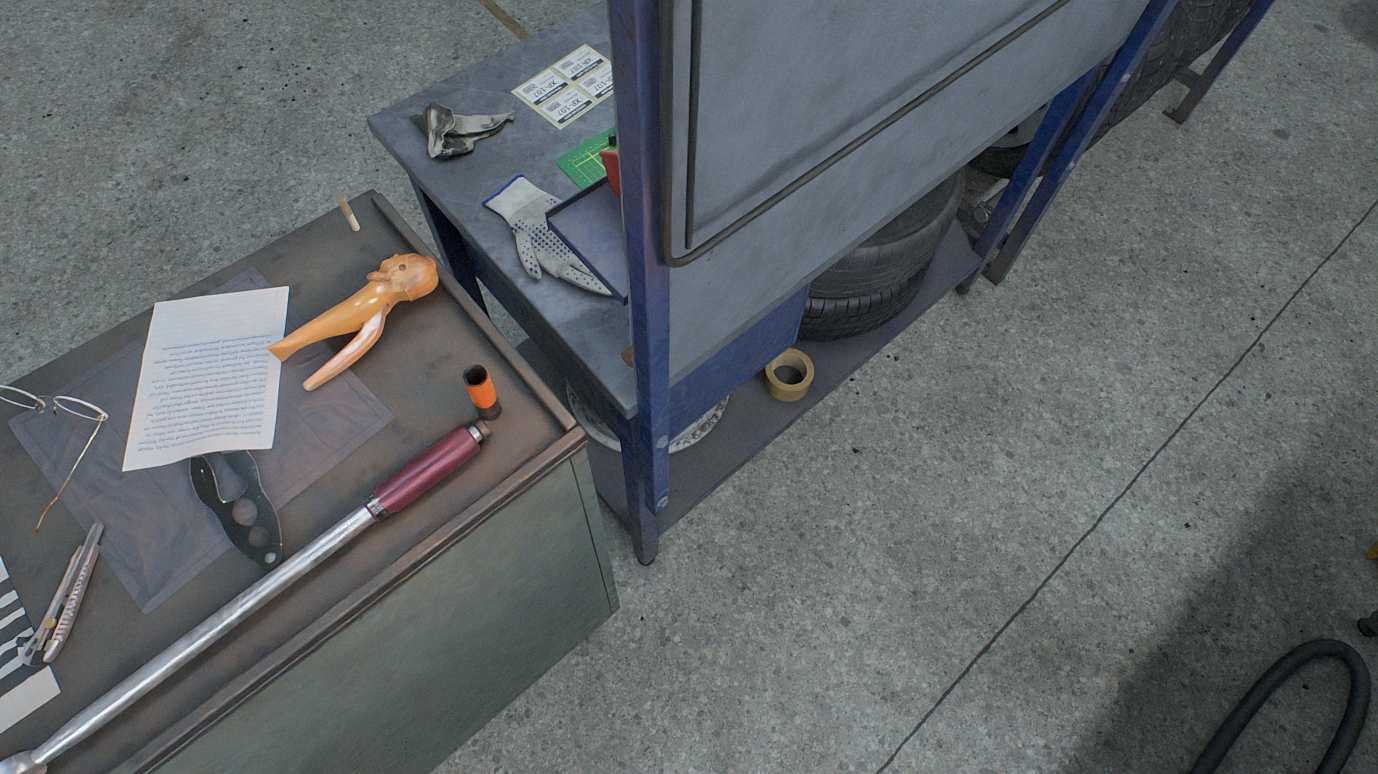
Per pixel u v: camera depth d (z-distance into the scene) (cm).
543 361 170.8
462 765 145.8
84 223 203.1
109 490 77.9
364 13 248.9
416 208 210.7
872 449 181.7
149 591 73.3
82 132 218.5
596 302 102.0
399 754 113.6
